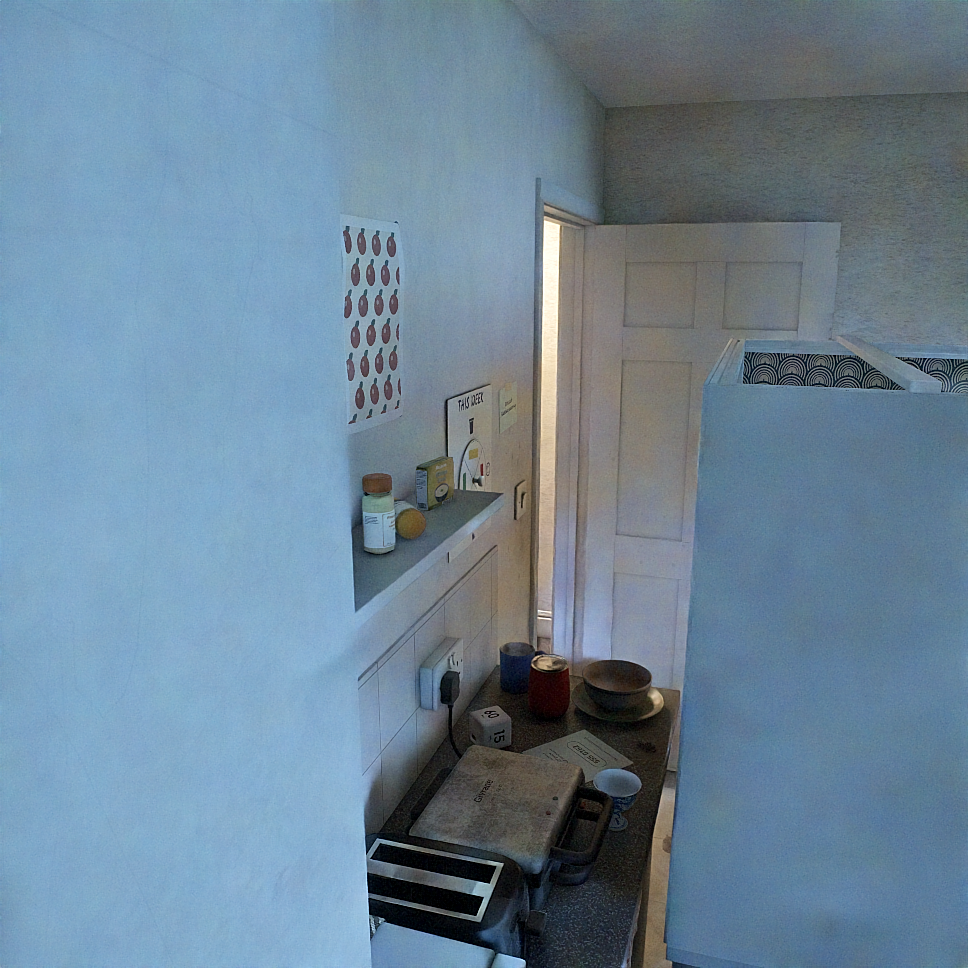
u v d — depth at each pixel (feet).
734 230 8.518
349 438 3.848
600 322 9.227
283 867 0.469
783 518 3.471
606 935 3.717
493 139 5.509
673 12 5.874
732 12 5.846
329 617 0.502
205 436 0.374
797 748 3.676
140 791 0.347
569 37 6.516
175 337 0.349
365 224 3.811
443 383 4.962
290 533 0.451
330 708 0.512
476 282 5.398
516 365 6.451
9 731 0.279
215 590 0.389
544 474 13.526
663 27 6.229
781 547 3.500
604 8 5.809
